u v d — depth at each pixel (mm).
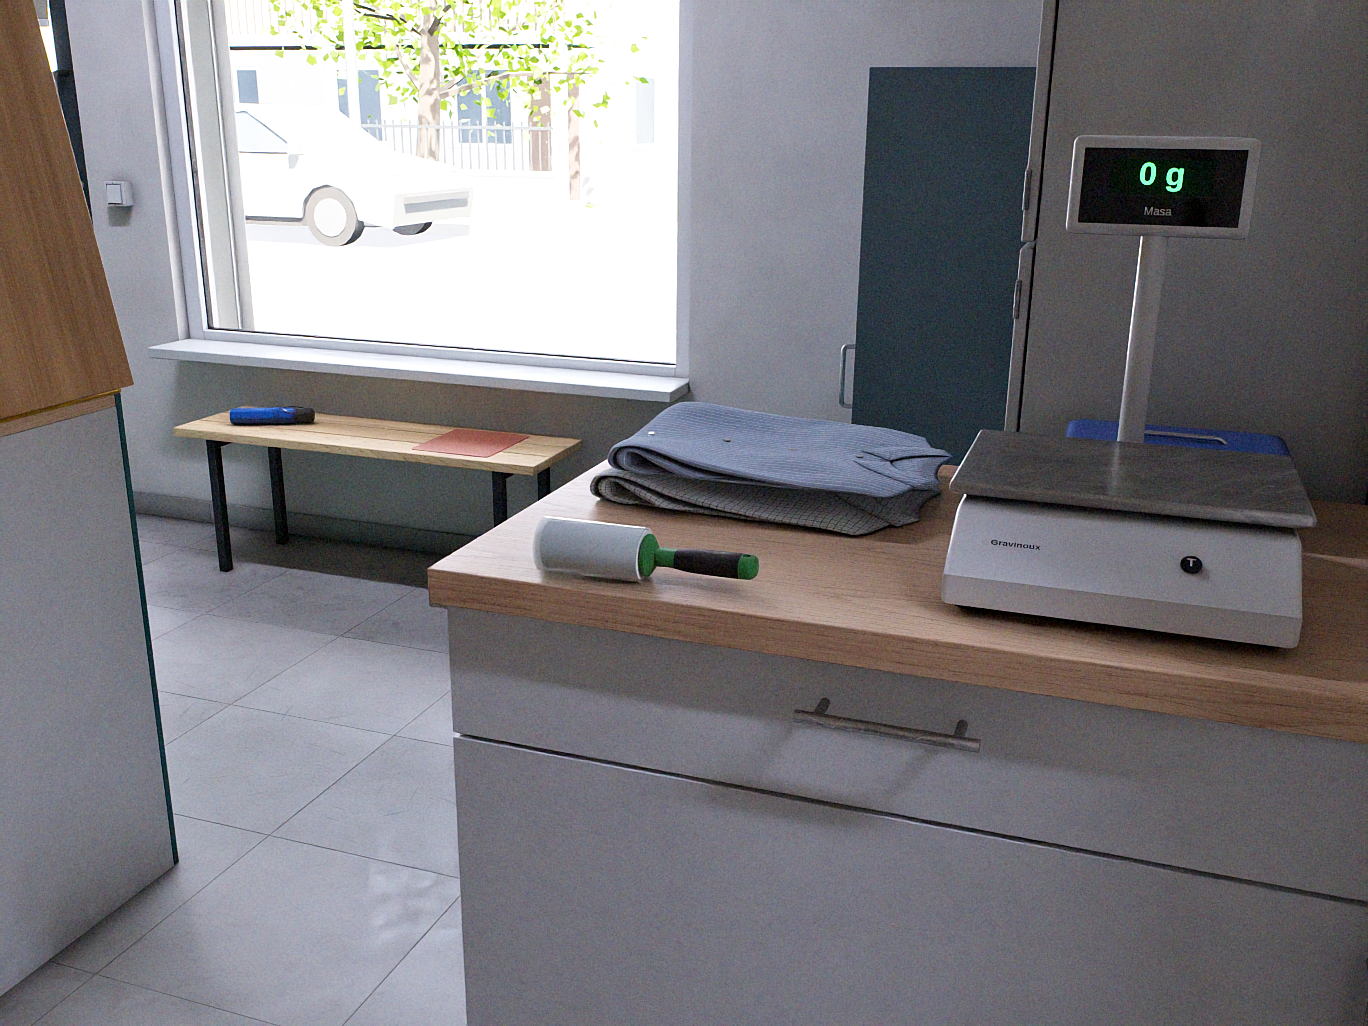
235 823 2520
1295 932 1098
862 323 2795
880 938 1240
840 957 1262
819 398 3521
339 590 3763
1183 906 1126
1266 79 1492
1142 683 1052
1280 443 1459
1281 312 1556
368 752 2807
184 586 3780
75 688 2098
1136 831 1121
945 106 2611
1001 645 1091
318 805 2589
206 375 4209
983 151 2611
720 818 1264
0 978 2017
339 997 2027
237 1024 1964
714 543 1345
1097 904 1153
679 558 1203
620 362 3753
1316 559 1318
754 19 3294
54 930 2113
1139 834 1121
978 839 1175
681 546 1335
